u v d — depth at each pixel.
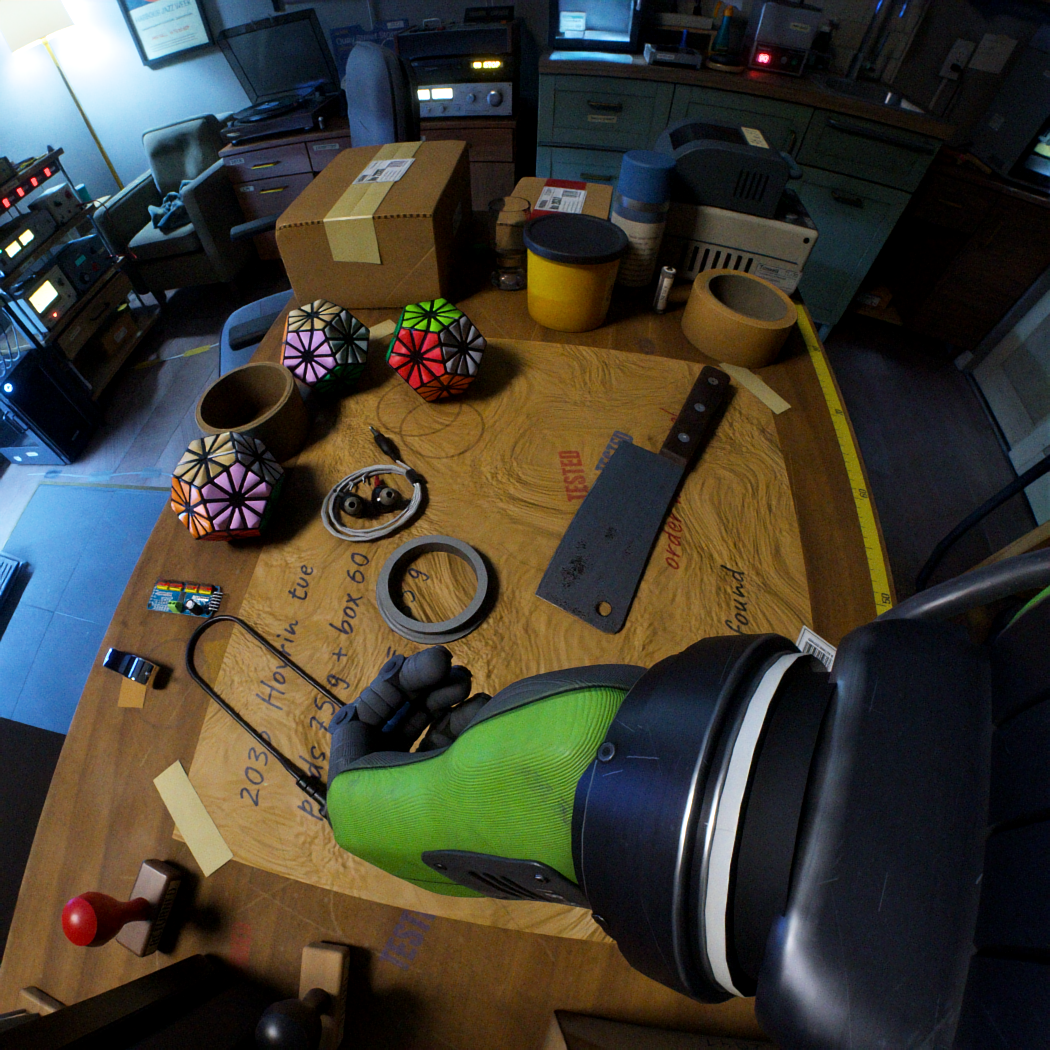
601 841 0.067
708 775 0.057
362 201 0.375
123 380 1.873
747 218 0.351
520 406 0.378
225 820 0.273
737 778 0.054
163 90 1.473
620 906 0.060
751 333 0.346
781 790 0.051
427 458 0.365
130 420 1.739
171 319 2.037
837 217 1.115
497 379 0.394
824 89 0.838
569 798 0.079
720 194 0.341
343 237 0.381
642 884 0.057
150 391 1.800
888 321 1.464
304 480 0.369
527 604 0.309
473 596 0.315
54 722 1.242
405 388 0.400
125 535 1.487
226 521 0.306
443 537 0.320
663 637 0.290
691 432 0.332
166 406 1.738
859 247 1.167
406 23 1.151
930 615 0.060
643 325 0.413
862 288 1.434
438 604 0.315
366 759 0.133
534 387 0.386
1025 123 0.750
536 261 0.363
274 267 2.112
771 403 0.360
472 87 1.169
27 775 0.630
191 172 1.635
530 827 0.084
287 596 0.329
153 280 1.872
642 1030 0.197
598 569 0.309
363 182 0.397
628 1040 0.183
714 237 0.380
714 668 0.065
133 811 0.280
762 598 0.292
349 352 0.365
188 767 0.289
